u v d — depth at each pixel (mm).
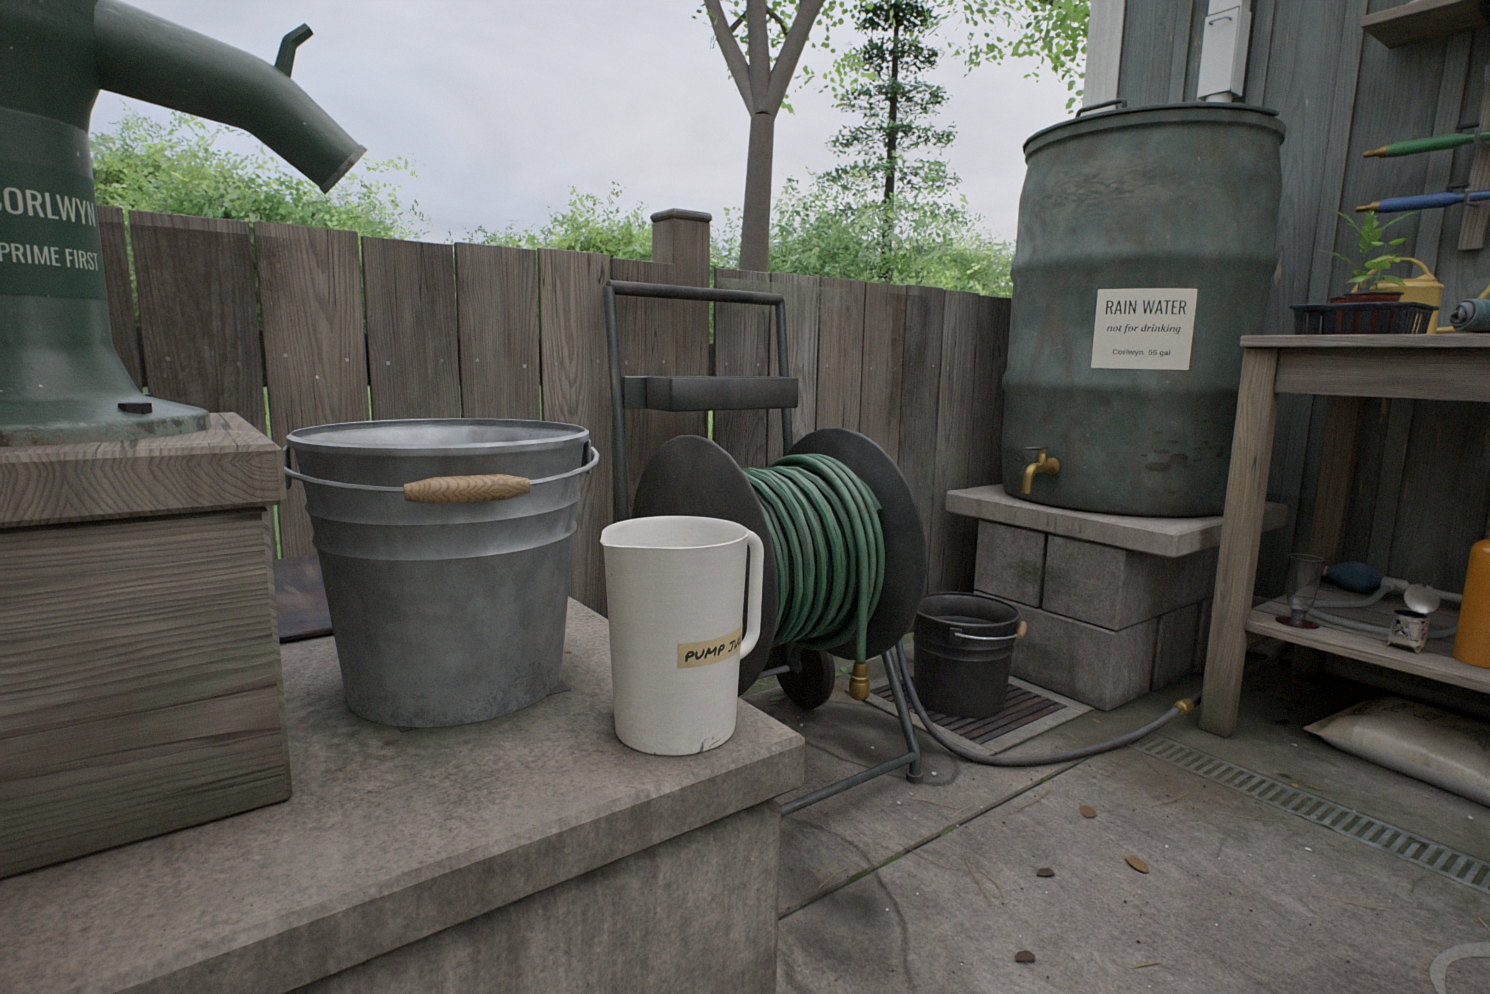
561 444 667
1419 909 1167
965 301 2123
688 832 627
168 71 541
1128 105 2315
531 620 687
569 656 825
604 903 576
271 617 527
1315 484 2023
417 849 502
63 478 445
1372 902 1180
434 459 602
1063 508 1886
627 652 612
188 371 1135
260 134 592
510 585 661
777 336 1692
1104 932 1107
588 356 1499
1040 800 1437
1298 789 1490
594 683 759
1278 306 2054
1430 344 1345
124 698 485
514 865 517
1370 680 1958
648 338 1569
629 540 680
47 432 477
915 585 1401
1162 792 1472
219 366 1156
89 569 466
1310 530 2041
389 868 483
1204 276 1685
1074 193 1765
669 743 620
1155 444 1749
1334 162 1925
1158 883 1214
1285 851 1300
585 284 1474
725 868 643
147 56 533
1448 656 1476
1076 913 1144
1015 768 1549
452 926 501
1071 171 1771
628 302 1532
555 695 731
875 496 1461
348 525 620
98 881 466
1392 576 1912
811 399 1848
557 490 683
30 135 494
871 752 1598
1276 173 1719
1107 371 1760
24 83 486
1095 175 1728
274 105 581
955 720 1738
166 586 489
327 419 1250
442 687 655
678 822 593
